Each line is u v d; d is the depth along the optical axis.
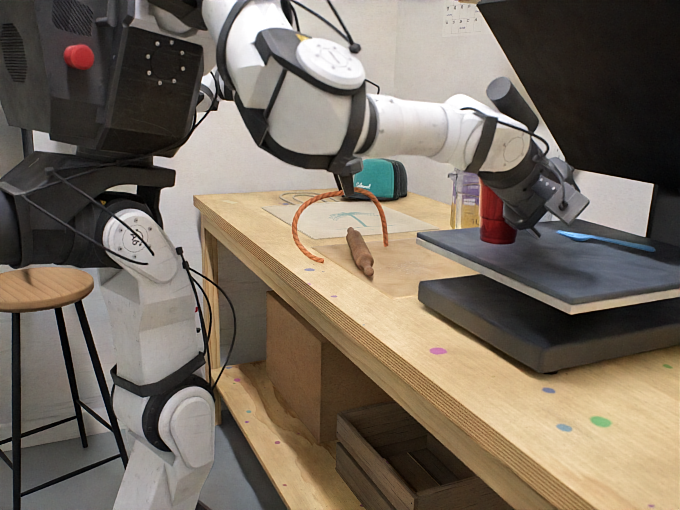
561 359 0.889
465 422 0.818
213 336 2.233
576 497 0.651
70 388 2.050
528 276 0.913
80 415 2.099
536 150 0.896
